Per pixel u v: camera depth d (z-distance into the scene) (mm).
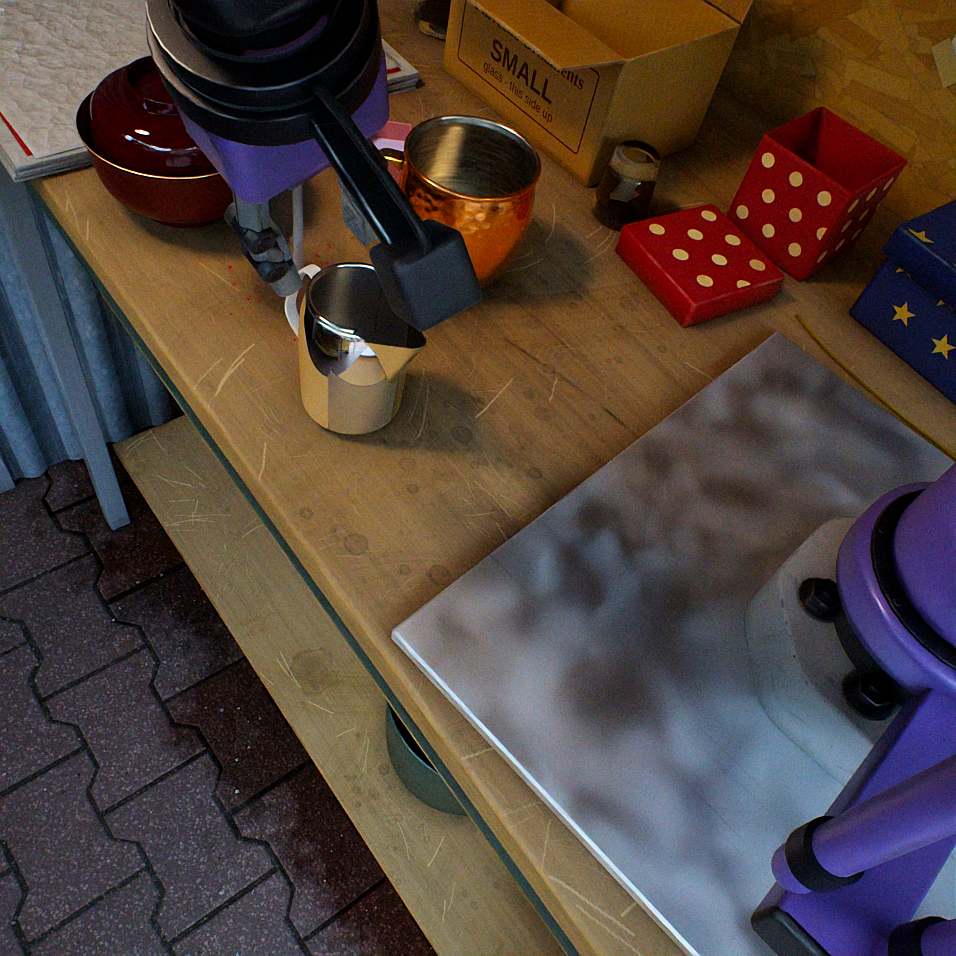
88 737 1242
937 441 607
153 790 1215
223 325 564
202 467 1327
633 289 653
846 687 416
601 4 789
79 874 1140
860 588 394
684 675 459
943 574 364
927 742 360
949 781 231
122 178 551
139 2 745
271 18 230
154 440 1341
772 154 654
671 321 639
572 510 510
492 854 1068
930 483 433
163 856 1169
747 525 525
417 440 535
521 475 532
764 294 659
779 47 797
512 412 561
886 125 750
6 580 1358
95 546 1417
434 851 1059
